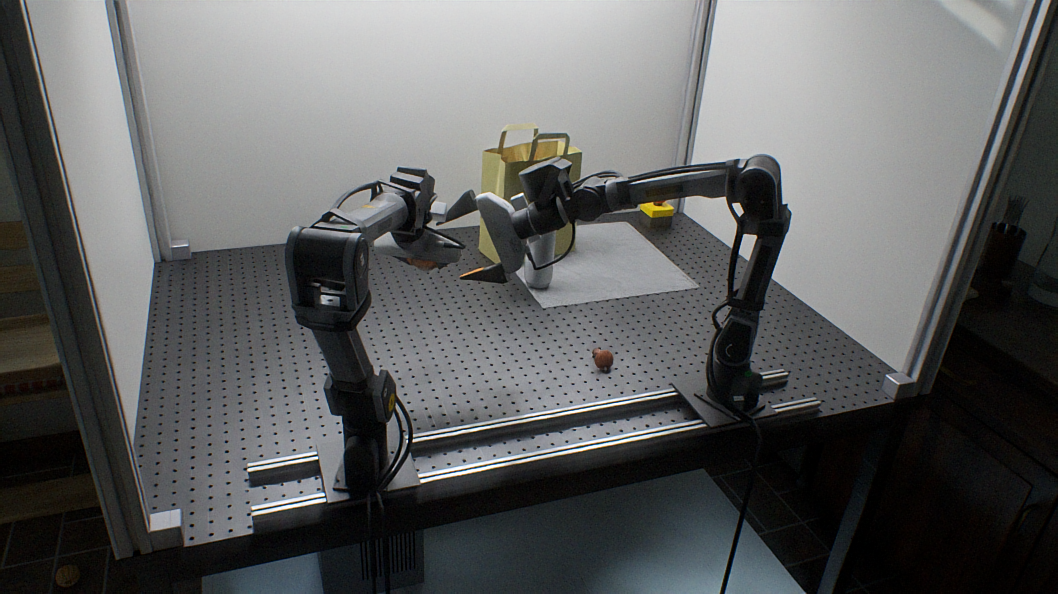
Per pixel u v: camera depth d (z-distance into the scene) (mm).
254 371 1434
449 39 1822
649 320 1684
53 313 854
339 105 1807
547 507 2110
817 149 1691
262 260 1832
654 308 1729
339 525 1138
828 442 2280
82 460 2506
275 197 1857
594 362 1523
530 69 1924
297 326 1581
